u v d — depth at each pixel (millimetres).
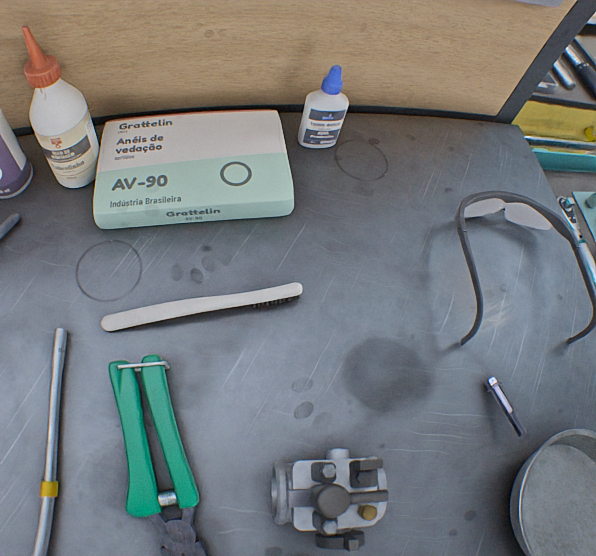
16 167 380
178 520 282
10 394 314
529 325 422
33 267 371
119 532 282
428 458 346
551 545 308
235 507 307
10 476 285
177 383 347
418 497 329
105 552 273
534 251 469
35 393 319
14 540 267
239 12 377
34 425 307
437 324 407
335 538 266
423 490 332
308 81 481
